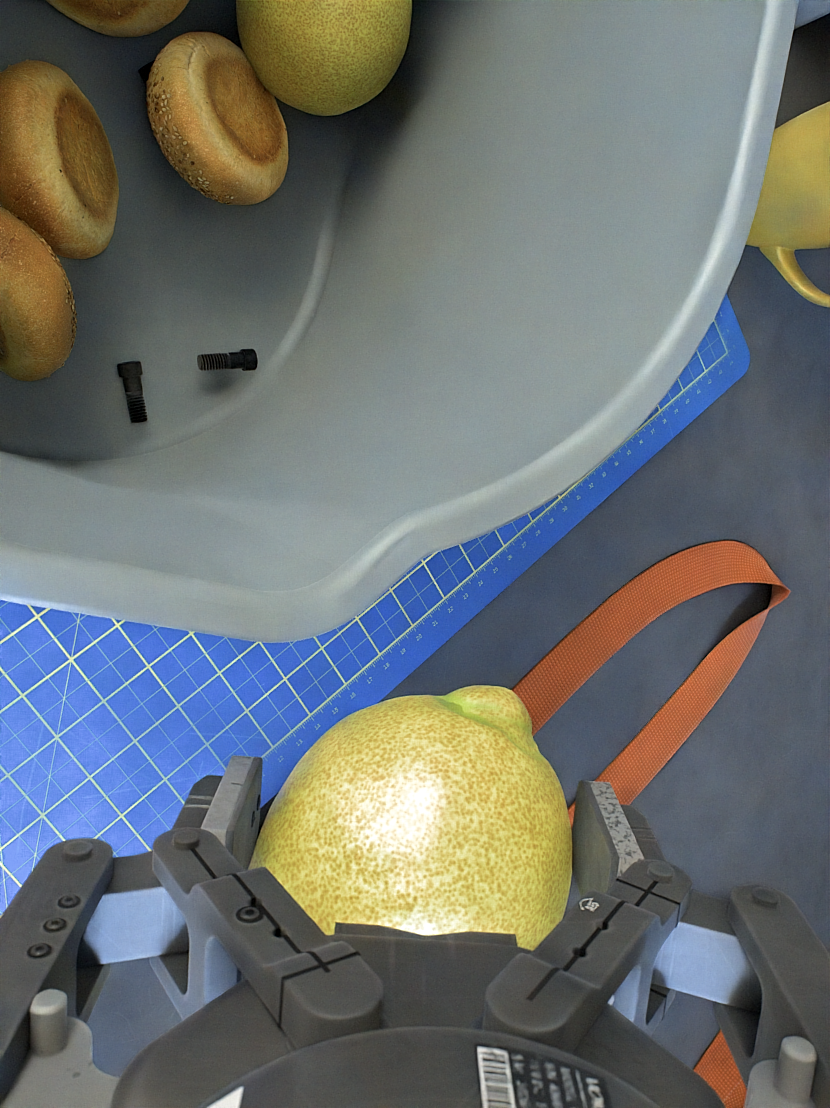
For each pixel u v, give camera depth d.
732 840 0.693
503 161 0.373
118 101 0.428
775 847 0.720
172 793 0.464
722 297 0.271
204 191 0.408
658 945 0.165
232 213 0.459
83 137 0.380
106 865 0.169
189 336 0.451
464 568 0.549
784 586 0.671
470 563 0.551
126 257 0.433
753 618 0.667
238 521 0.248
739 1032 0.169
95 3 0.390
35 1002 0.134
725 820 0.688
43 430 0.419
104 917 0.170
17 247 0.337
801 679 0.725
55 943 0.147
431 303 0.387
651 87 0.311
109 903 0.169
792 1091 0.138
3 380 0.409
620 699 0.625
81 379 0.426
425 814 0.201
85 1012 0.162
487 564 0.557
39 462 0.359
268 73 0.411
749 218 0.275
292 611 0.206
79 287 0.423
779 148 0.588
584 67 0.343
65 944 0.148
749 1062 0.162
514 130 0.371
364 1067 0.095
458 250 0.385
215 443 0.416
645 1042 0.138
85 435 0.429
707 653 0.667
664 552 0.638
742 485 0.676
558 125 0.348
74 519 0.212
